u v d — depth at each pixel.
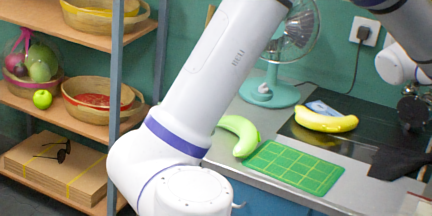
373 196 1.581
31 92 2.575
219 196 1.191
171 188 1.208
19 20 2.336
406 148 1.789
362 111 1.974
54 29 2.271
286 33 1.848
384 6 1.203
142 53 2.536
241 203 1.698
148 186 1.277
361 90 2.076
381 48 1.980
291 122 1.896
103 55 2.661
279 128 1.864
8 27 2.924
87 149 2.853
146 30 2.303
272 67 1.991
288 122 1.896
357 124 1.900
